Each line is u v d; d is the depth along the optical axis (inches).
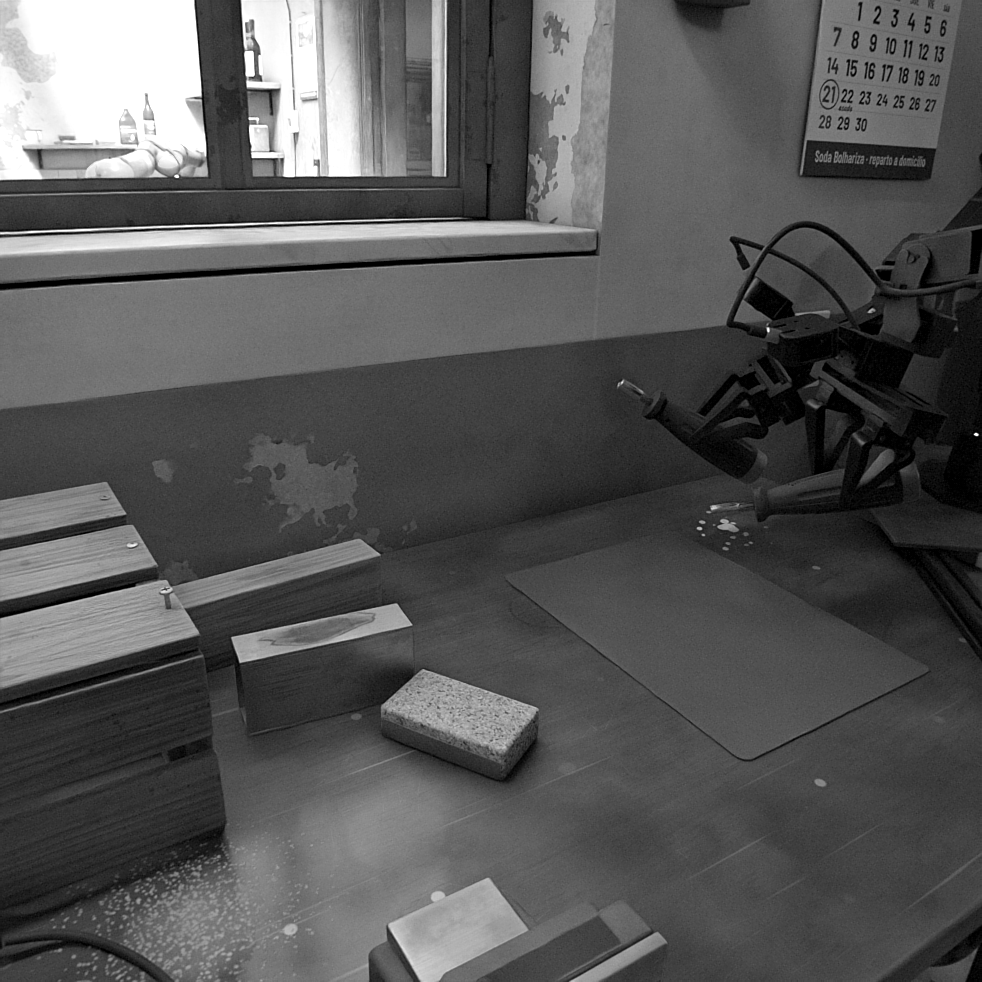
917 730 26.80
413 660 27.60
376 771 24.62
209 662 28.93
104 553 23.47
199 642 19.77
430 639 31.41
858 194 46.94
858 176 45.98
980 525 38.72
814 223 25.66
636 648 30.98
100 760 19.25
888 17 43.19
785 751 25.78
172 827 20.93
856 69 43.20
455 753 24.73
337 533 36.52
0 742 17.80
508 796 23.78
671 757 25.46
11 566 22.60
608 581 35.81
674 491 45.78
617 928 13.74
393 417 36.06
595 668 29.85
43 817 18.91
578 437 41.91
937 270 25.48
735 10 38.32
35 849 19.05
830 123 43.50
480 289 36.27
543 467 41.38
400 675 27.56
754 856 21.82
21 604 21.18
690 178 40.25
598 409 41.99
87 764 19.10
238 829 22.34
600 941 13.50
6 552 23.37
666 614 33.32
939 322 25.88
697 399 45.47
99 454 30.19
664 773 24.79
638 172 38.54
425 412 36.81
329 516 36.04
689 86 38.41
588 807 23.43
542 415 40.26
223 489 33.13
